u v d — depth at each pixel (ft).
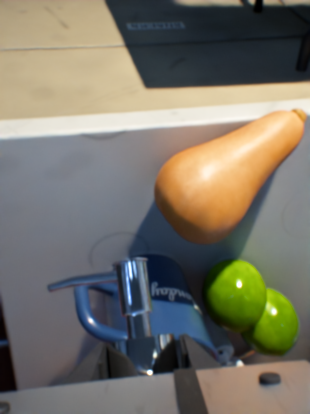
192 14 1.917
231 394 0.467
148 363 0.790
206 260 1.518
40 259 1.376
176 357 0.829
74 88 1.411
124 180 1.280
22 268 1.381
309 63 1.602
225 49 1.669
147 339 0.800
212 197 1.113
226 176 1.129
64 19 1.819
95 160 1.227
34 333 1.544
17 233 1.307
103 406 0.469
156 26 1.804
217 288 1.414
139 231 1.393
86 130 1.179
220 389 0.480
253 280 1.419
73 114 1.298
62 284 0.912
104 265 1.440
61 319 1.534
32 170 1.206
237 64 1.580
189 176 1.119
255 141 1.168
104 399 0.485
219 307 1.405
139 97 1.386
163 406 0.455
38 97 1.360
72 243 1.367
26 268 1.384
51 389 0.527
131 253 1.435
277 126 1.181
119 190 1.296
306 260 1.615
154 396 0.479
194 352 0.747
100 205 1.311
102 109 1.325
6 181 1.209
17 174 1.204
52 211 1.290
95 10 1.907
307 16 1.936
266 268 1.598
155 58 1.593
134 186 1.298
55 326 1.546
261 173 1.175
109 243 1.395
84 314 1.227
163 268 1.399
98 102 1.354
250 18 1.904
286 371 0.511
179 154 1.177
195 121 1.230
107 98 1.374
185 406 0.438
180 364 1.412
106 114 1.237
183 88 1.439
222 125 1.246
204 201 1.111
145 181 1.296
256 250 1.539
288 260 1.597
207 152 1.154
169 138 1.235
